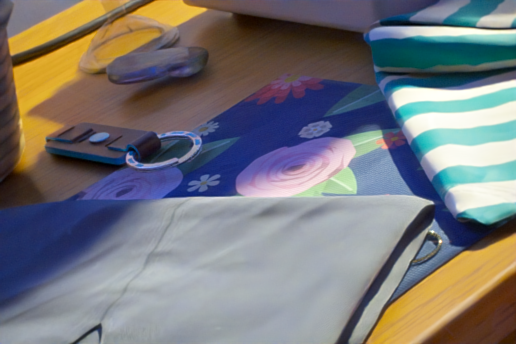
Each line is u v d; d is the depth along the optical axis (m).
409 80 0.562
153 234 0.495
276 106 0.604
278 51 0.669
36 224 0.526
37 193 0.599
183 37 0.734
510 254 0.434
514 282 0.427
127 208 0.516
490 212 0.449
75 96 0.700
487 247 0.442
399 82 0.561
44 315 0.473
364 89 0.590
